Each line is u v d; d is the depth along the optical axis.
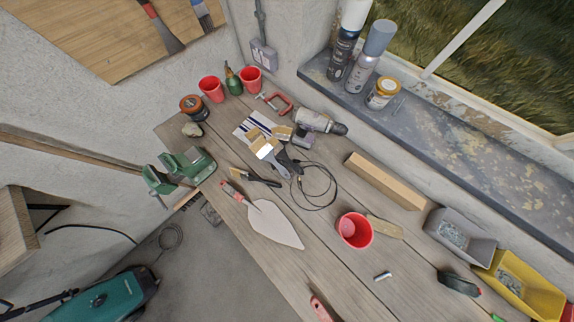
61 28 0.396
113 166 0.671
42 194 0.617
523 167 0.438
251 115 0.742
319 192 0.597
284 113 0.724
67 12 0.387
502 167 0.439
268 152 0.606
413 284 0.483
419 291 0.476
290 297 0.475
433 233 0.496
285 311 1.143
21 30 0.377
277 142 0.641
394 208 0.570
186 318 1.137
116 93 0.581
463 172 0.435
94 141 0.628
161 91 0.688
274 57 0.642
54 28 0.389
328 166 0.637
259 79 0.723
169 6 0.511
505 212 0.406
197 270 1.250
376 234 0.538
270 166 0.641
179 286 1.211
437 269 0.499
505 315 0.452
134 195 0.956
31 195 0.594
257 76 0.773
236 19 0.681
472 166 0.441
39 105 0.469
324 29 0.570
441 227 0.538
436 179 0.506
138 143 0.765
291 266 0.506
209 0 0.577
